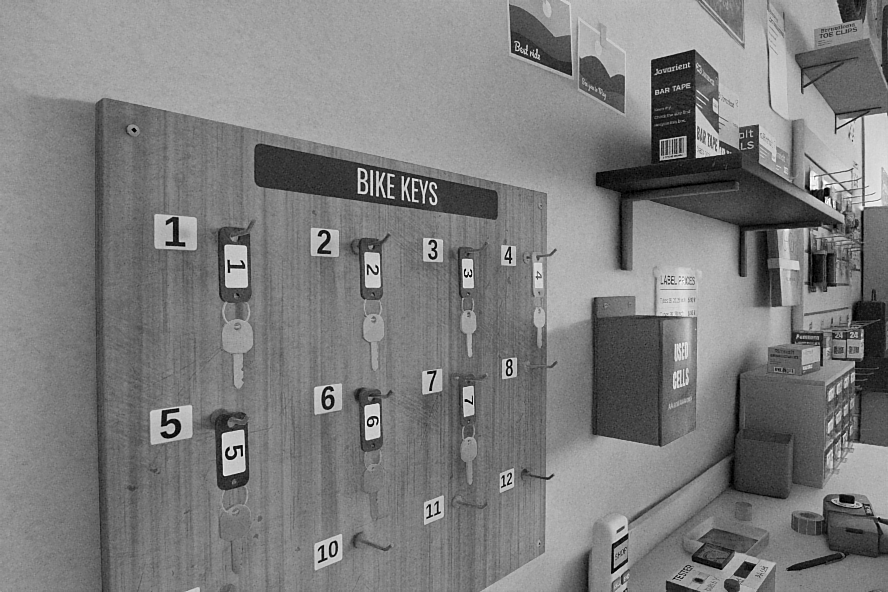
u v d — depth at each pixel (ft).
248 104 1.446
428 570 1.863
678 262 3.544
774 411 4.230
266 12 1.478
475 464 2.033
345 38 1.665
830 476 4.249
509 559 2.190
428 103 1.920
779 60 5.383
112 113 1.164
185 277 1.280
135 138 1.198
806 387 4.087
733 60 4.350
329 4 1.622
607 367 2.698
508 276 2.162
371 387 1.680
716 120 2.733
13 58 1.082
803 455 4.101
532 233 2.276
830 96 6.993
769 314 5.175
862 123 9.737
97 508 1.200
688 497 3.494
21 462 1.100
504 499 2.161
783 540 3.203
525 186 2.334
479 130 2.117
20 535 1.098
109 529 1.168
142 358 1.214
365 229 1.657
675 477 3.558
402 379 1.770
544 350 2.348
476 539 2.042
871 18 8.816
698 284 3.787
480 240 2.039
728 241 4.271
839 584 2.703
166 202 1.247
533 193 2.278
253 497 1.407
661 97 2.588
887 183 12.924
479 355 2.042
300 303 1.501
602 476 2.849
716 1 4.022
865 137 10.110
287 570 1.478
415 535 1.818
